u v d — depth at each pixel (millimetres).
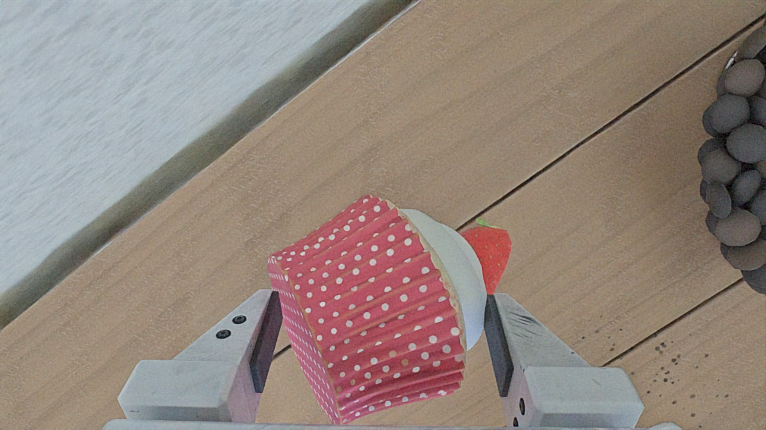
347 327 118
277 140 306
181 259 321
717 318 302
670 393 311
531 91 291
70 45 152
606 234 300
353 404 123
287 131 305
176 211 317
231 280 321
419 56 293
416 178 303
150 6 161
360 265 123
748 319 301
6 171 194
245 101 311
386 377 123
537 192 299
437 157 300
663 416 313
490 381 318
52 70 157
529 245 304
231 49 230
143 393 97
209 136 327
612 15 282
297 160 307
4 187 204
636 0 280
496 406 320
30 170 206
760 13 276
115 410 340
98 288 328
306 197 310
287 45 272
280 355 326
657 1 279
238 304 323
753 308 300
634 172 293
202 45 208
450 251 134
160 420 90
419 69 294
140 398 96
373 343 118
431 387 129
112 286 327
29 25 133
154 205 393
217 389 98
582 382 100
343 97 299
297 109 302
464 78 293
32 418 346
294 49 285
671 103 286
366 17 319
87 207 294
